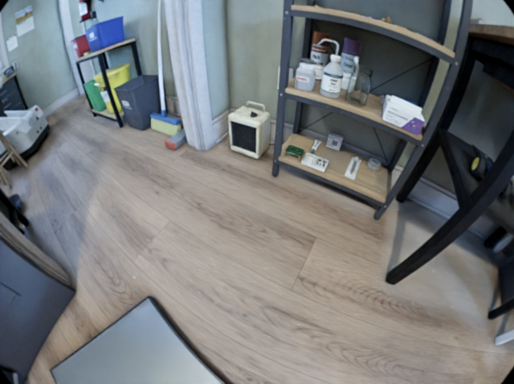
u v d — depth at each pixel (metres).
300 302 0.567
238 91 1.014
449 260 0.608
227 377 0.406
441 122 0.516
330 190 0.887
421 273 0.592
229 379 0.402
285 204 0.831
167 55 1.051
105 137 1.218
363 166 0.823
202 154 1.048
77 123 1.464
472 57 0.293
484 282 0.487
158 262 0.644
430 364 0.341
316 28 0.615
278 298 0.578
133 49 1.060
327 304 0.558
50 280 0.396
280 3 0.596
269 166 0.987
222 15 0.709
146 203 0.820
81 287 0.531
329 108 0.591
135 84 1.209
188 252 0.678
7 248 0.243
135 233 0.716
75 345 0.374
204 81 0.823
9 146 0.797
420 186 0.782
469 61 0.310
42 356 0.278
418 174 0.695
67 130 1.389
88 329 0.432
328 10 0.384
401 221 0.765
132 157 1.042
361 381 0.370
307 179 0.931
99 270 0.592
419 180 0.773
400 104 0.486
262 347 0.473
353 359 0.426
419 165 0.670
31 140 1.069
